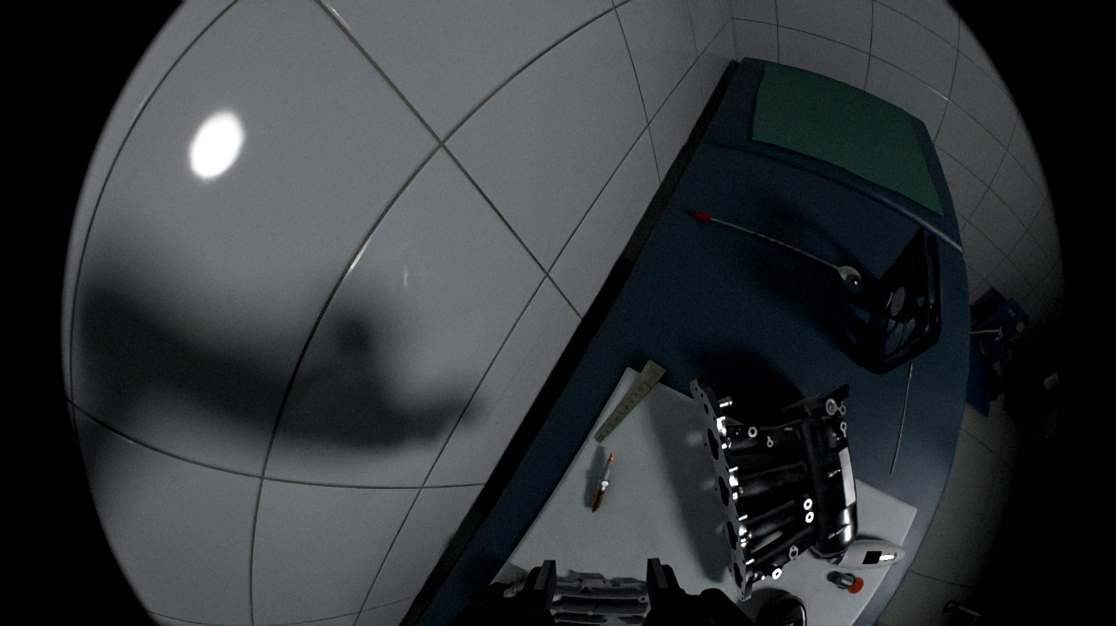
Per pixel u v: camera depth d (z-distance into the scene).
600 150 0.346
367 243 0.182
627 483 0.341
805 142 0.408
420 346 0.256
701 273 0.406
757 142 0.452
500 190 0.258
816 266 0.343
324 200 0.144
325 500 0.208
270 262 0.128
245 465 0.134
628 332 0.415
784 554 0.210
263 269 0.125
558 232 0.351
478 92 0.192
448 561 0.442
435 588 0.441
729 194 0.433
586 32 0.233
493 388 0.368
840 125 0.388
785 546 0.214
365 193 0.165
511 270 0.314
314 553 0.201
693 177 0.470
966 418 0.445
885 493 0.204
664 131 0.460
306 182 0.129
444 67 0.159
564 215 0.346
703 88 0.531
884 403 0.246
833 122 0.397
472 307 0.291
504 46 0.183
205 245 0.086
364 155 0.152
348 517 0.236
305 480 0.186
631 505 0.329
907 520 0.169
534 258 0.336
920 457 0.193
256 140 0.089
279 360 0.151
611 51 0.274
